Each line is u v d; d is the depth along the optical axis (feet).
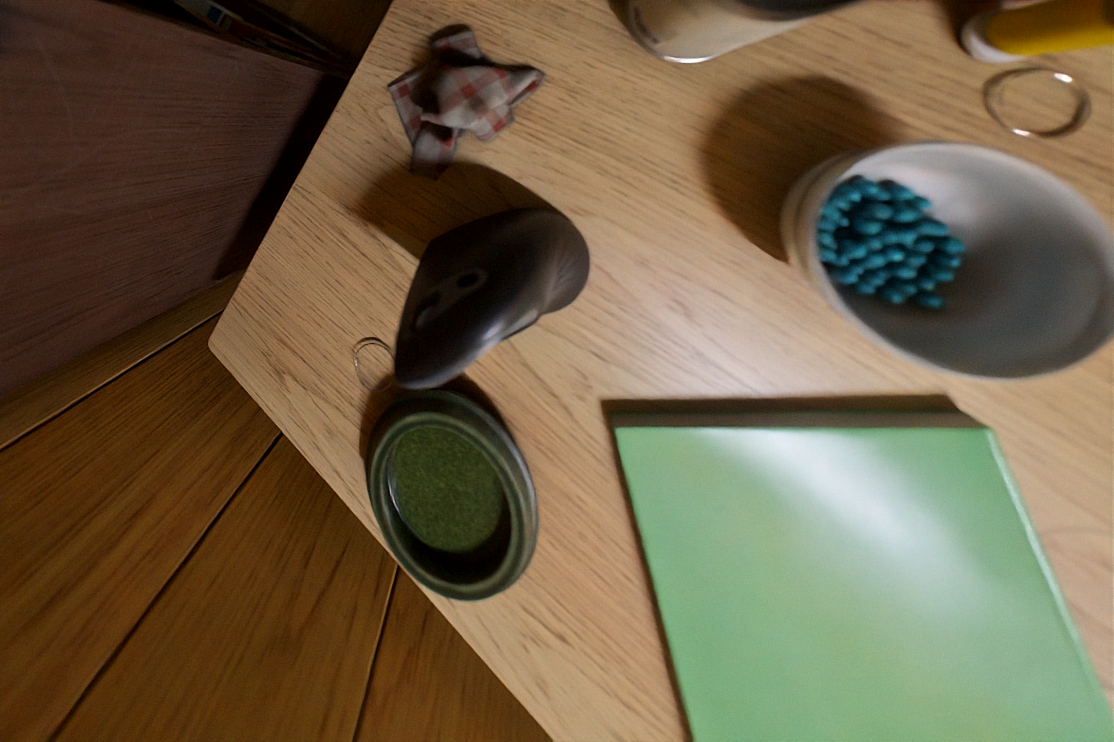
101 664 0.463
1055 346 0.370
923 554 0.436
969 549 0.426
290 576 0.621
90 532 0.552
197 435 0.733
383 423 0.638
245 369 0.786
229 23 1.394
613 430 0.570
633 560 0.546
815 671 0.453
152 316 0.860
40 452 0.599
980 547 0.423
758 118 0.559
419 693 0.579
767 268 0.536
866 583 0.448
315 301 0.753
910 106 0.508
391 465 0.640
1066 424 0.435
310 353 0.744
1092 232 0.367
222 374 0.868
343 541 0.702
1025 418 0.445
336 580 0.647
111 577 0.525
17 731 0.402
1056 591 0.403
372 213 0.736
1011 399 0.450
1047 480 0.435
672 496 0.515
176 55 0.569
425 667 0.608
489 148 0.679
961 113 0.492
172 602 0.533
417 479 0.624
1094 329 0.359
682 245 0.571
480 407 0.601
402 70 0.751
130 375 0.766
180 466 0.676
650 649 0.529
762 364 0.526
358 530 0.730
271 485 0.722
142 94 0.553
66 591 0.496
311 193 0.784
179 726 0.452
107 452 0.641
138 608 0.514
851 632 0.447
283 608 0.584
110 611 0.500
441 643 0.645
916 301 0.448
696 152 0.579
